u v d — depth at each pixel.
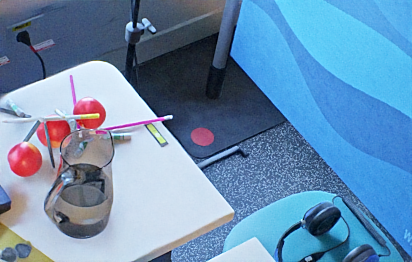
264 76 3.255
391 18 2.702
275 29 3.122
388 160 2.915
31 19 3.160
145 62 3.620
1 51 3.193
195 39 3.703
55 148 2.386
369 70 2.845
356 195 3.091
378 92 2.847
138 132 2.444
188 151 3.405
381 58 2.788
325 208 2.526
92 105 2.385
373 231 2.590
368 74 2.854
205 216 2.324
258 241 2.303
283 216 2.605
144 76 3.573
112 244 2.250
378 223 3.338
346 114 2.993
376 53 2.797
